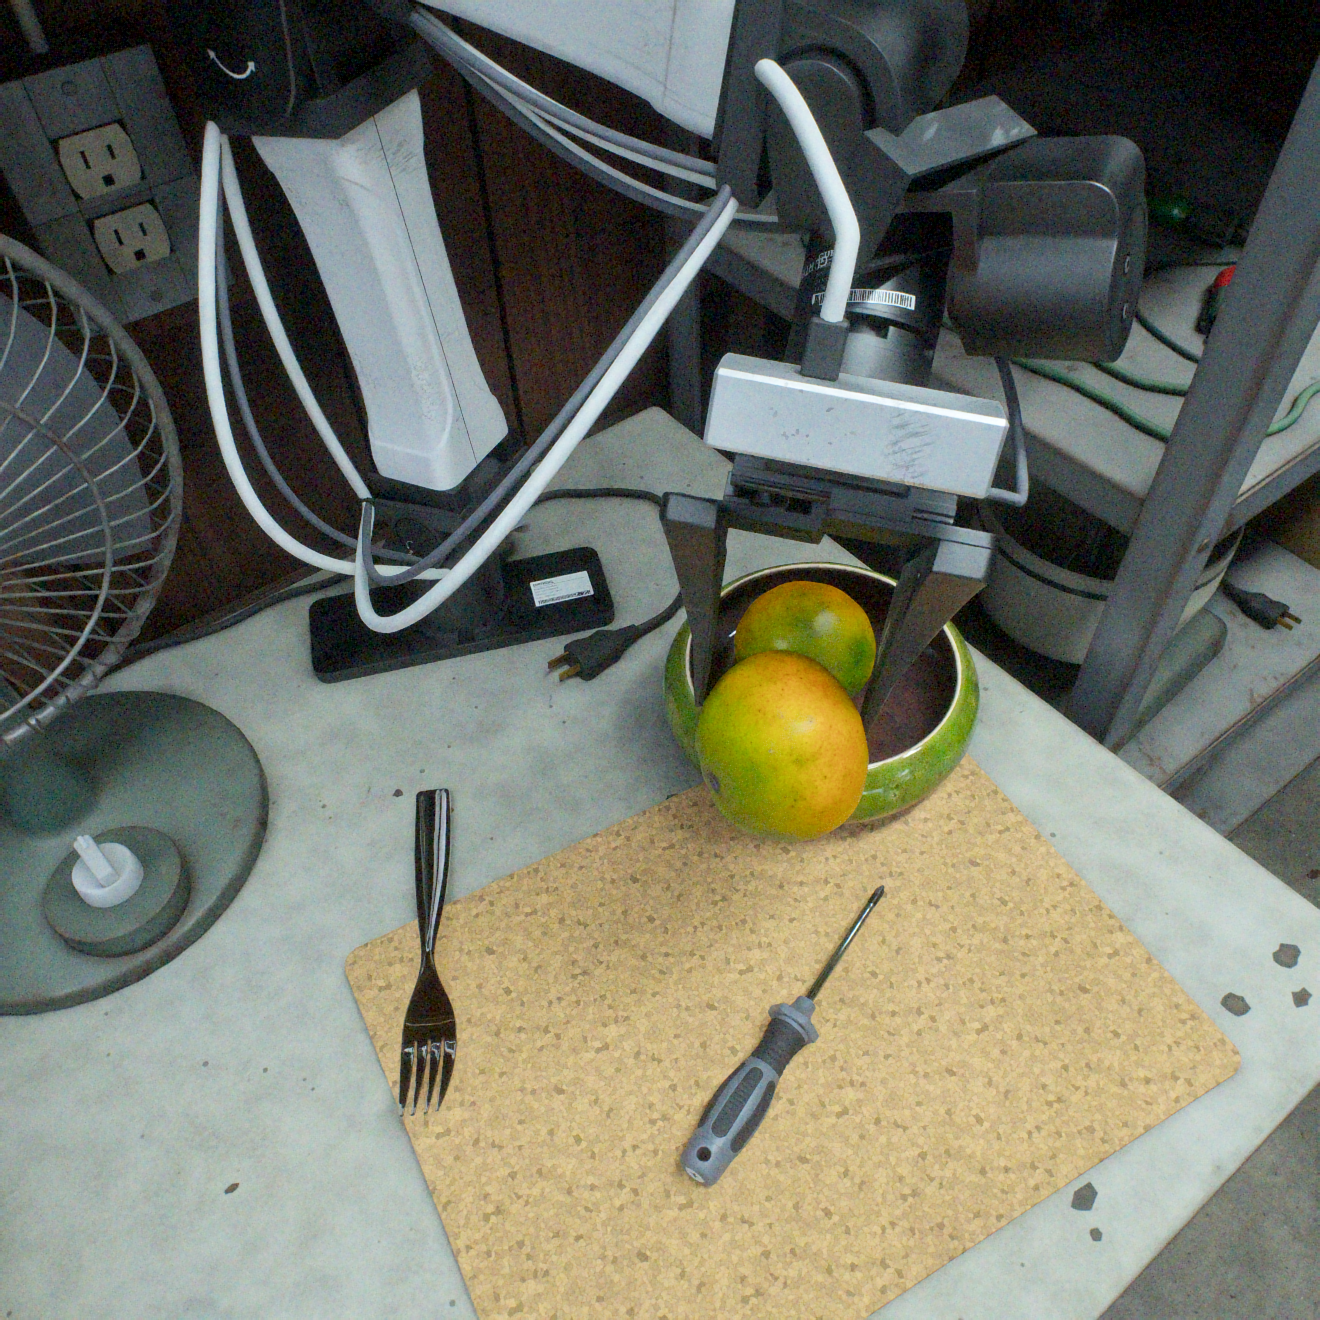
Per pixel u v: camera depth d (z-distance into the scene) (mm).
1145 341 714
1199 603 880
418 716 719
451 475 623
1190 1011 573
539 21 413
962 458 346
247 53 462
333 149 494
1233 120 900
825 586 645
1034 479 1006
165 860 614
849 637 630
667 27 386
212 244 508
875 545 1066
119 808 638
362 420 907
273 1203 533
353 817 671
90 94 533
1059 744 687
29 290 611
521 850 652
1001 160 391
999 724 699
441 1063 569
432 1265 513
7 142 525
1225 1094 550
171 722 695
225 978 608
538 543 819
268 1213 530
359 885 641
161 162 569
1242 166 852
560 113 422
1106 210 369
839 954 583
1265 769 1424
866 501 397
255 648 762
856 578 701
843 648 629
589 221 923
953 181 386
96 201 562
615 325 1008
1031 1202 518
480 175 845
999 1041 566
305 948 617
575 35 410
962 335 416
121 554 515
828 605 631
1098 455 645
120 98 542
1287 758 1434
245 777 672
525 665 744
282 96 468
